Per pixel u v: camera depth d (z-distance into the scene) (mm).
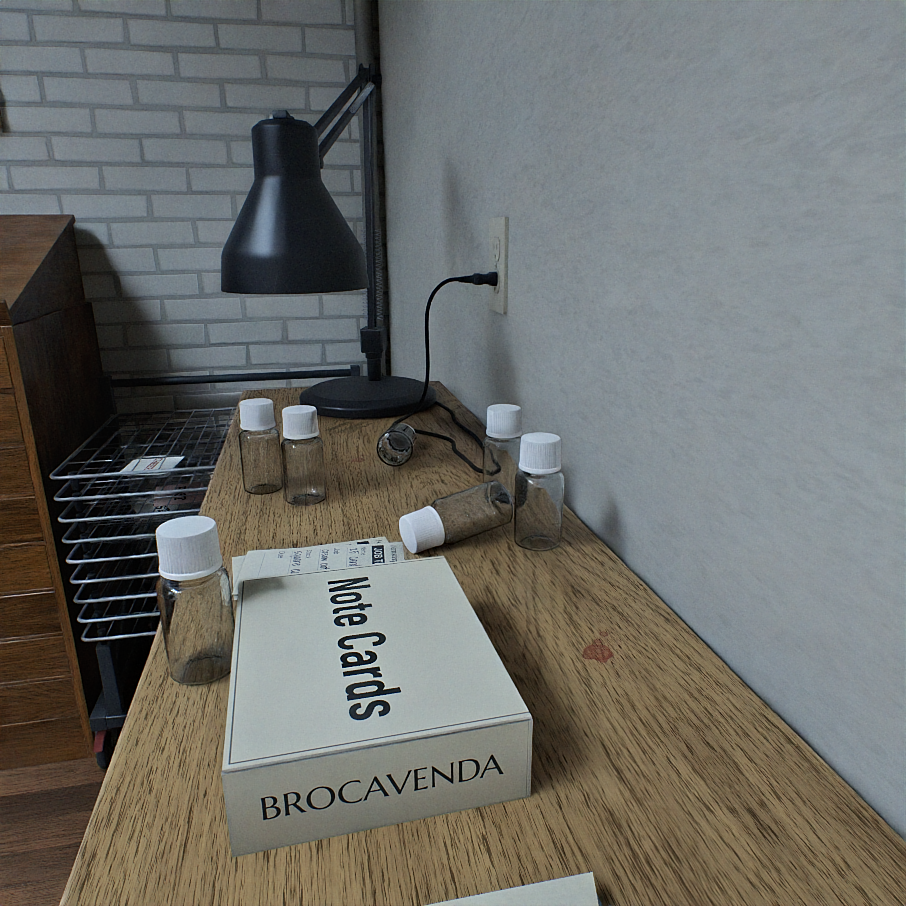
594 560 523
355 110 855
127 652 1784
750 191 383
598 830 285
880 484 310
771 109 362
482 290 963
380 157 1896
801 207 346
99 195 1784
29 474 1406
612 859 272
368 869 268
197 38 1728
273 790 270
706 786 307
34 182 1745
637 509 545
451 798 292
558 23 632
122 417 1954
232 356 1968
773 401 377
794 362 358
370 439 845
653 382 506
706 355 437
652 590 530
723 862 270
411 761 282
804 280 347
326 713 293
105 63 1703
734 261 402
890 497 305
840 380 328
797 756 325
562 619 443
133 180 1790
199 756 328
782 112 354
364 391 994
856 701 333
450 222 1131
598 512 621
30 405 1380
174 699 369
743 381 401
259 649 339
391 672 320
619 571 506
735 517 418
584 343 625
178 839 282
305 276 623
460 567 514
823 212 331
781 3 349
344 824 283
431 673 319
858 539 324
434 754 283
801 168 344
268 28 1753
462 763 288
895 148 290
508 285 841
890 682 312
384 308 2017
